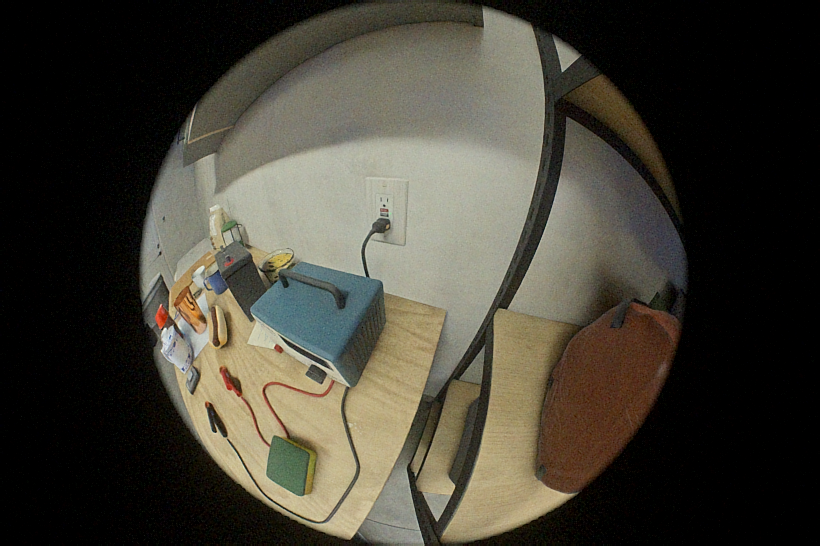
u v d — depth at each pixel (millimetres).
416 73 144
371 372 260
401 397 229
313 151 268
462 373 548
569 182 170
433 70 135
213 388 115
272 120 226
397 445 164
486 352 283
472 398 518
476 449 133
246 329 268
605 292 223
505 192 223
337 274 276
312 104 200
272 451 82
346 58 124
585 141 115
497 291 324
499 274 302
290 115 218
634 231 129
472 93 148
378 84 167
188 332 161
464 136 195
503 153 191
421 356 293
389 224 304
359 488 91
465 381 579
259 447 84
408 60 127
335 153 262
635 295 174
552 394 146
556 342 256
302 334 177
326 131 237
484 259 297
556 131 132
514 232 251
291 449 101
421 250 329
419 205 280
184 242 947
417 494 163
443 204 266
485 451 124
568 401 107
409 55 119
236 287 238
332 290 201
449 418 459
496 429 149
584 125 96
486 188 230
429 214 284
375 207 301
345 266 424
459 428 425
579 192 169
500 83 121
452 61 116
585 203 173
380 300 276
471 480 89
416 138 217
